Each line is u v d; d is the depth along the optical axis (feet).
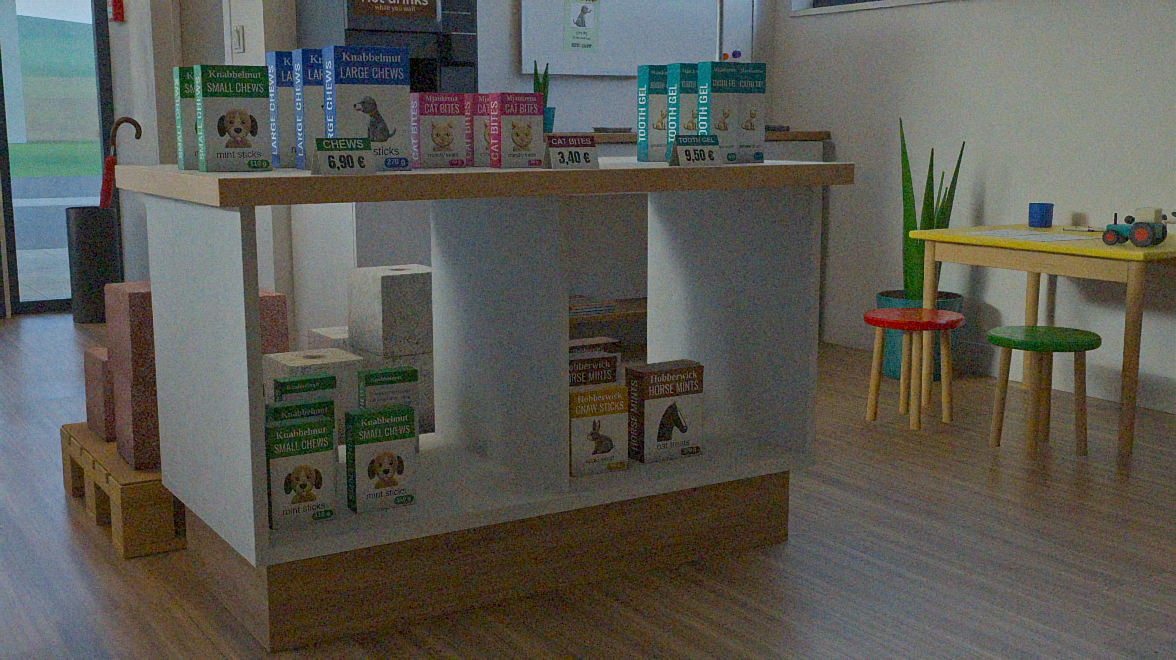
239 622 7.342
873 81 15.479
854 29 15.671
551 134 14.058
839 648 6.965
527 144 7.567
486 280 8.228
